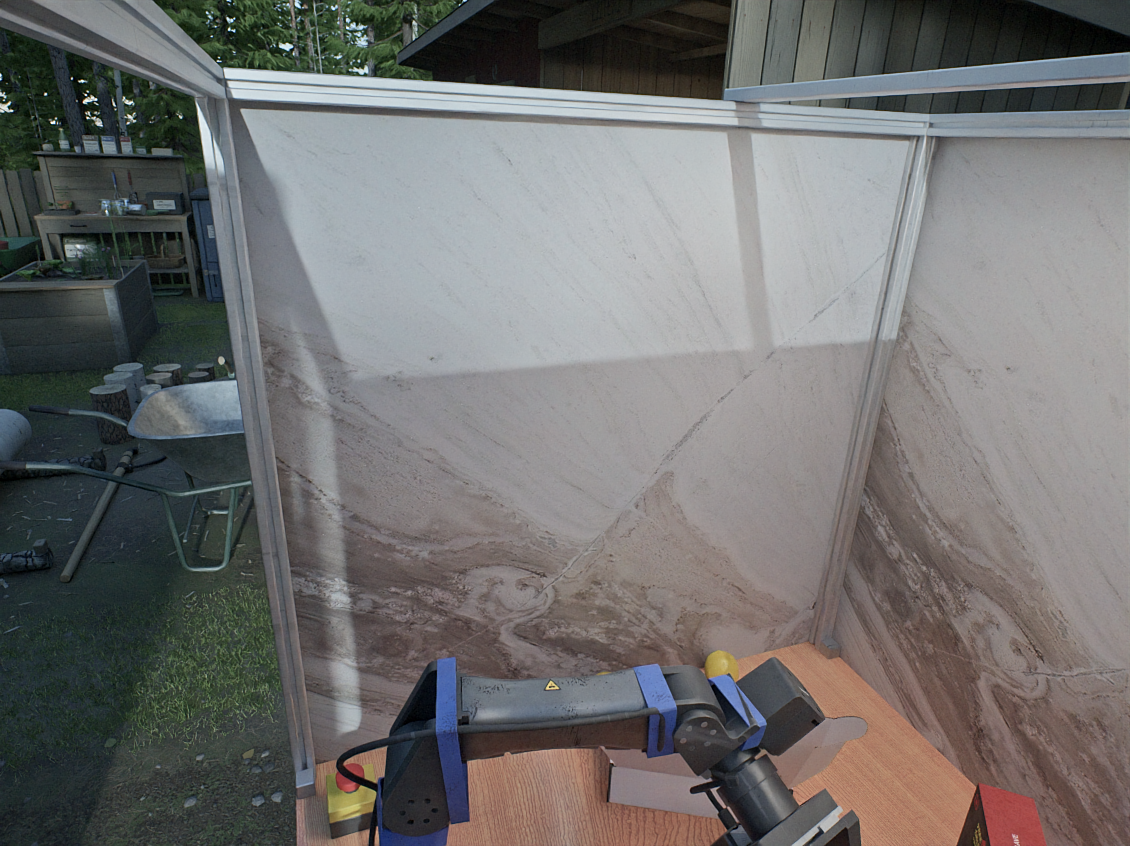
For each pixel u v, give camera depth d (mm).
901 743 1207
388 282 890
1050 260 934
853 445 1273
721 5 3352
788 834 623
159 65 351
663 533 1204
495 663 1177
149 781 1921
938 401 1124
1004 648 1056
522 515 1089
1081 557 935
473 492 1044
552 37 4186
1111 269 865
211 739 2061
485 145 871
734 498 1232
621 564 1196
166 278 7699
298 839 1003
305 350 884
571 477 1095
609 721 594
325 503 968
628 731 626
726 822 720
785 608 1386
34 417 4239
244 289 807
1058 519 959
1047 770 1011
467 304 937
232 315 813
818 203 1073
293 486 943
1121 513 882
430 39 5792
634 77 4716
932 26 2735
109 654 2374
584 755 1159
